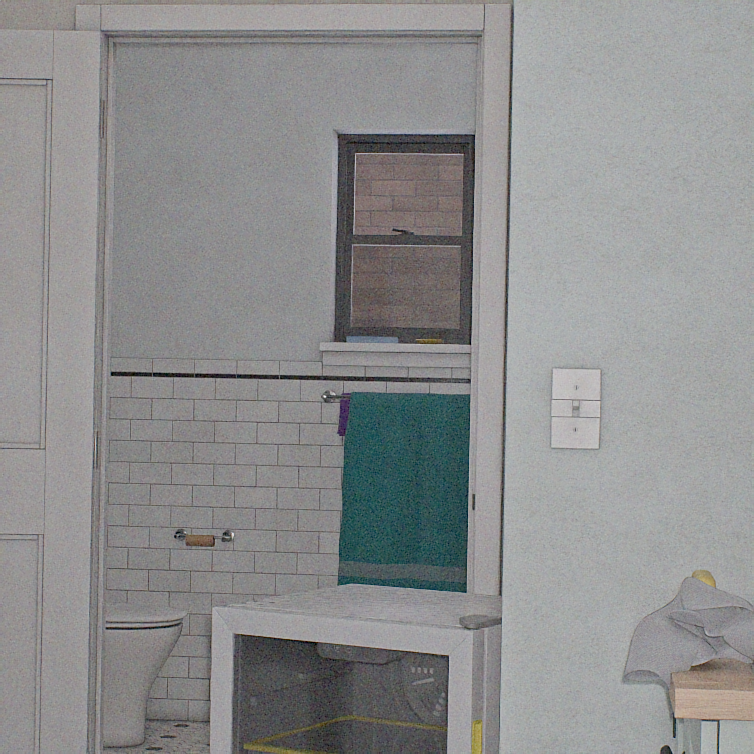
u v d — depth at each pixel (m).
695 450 2.727
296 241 6.736
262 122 6.750
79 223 4.507
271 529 6.744
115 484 6.808
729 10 2.721
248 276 6.756
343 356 6.705
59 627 4.510
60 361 4.508
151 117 6.795
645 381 2.735
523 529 2.756
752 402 2.718
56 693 4.510
